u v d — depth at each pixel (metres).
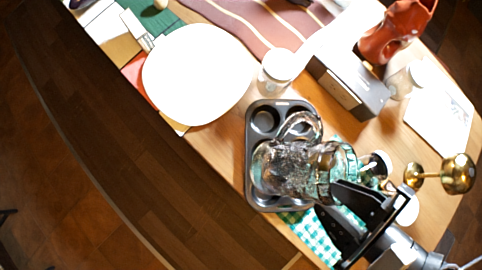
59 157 1.448
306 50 0.618
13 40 1.664
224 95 0.570
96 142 1.476
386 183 0.529
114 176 1.432
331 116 0.579
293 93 0.590
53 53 1.623
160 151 1.471
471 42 1.746
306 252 0.508
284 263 1.332
